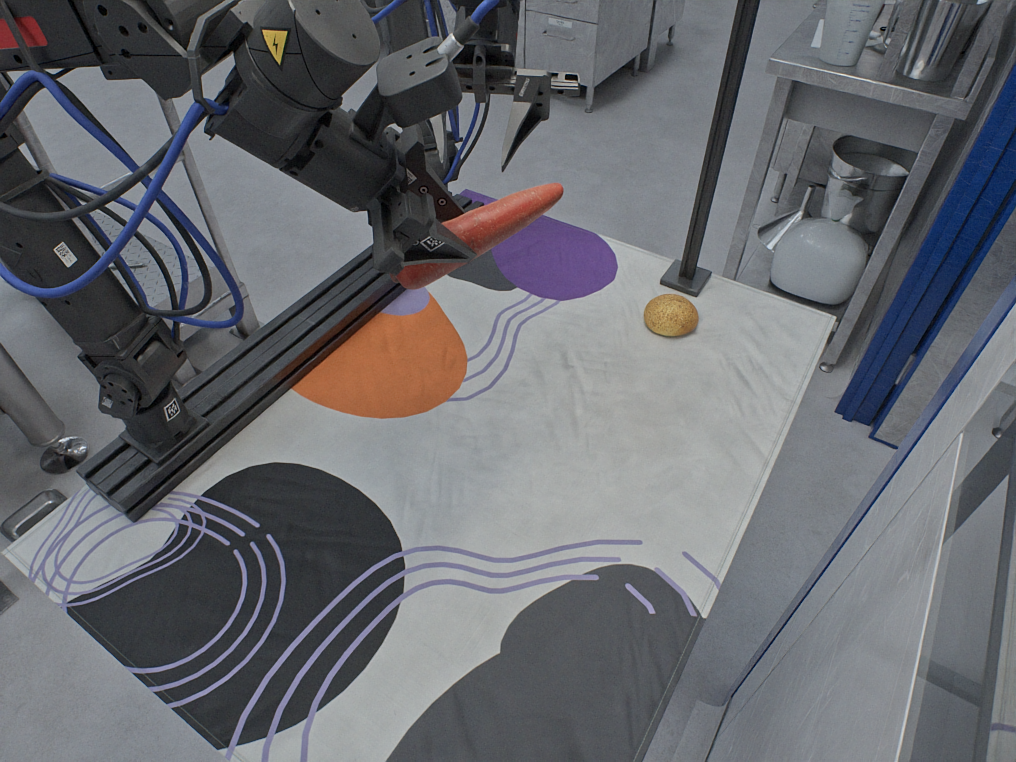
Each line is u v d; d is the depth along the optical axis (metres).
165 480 0.716
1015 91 1.259
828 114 1.705
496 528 0.694
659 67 3.834
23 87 0.390
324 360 0.869
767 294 0.965
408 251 0.488
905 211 1.664
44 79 0.389
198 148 3.151
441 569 0.662
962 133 1.763
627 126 3.299
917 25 1.464
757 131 3.268
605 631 0.617
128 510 0.689
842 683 0.572
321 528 0.694
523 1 3.167
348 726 0.559
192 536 0.687
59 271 0.547
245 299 2.137
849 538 0.847
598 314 0.933
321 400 0.820
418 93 0.397
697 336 0.901
